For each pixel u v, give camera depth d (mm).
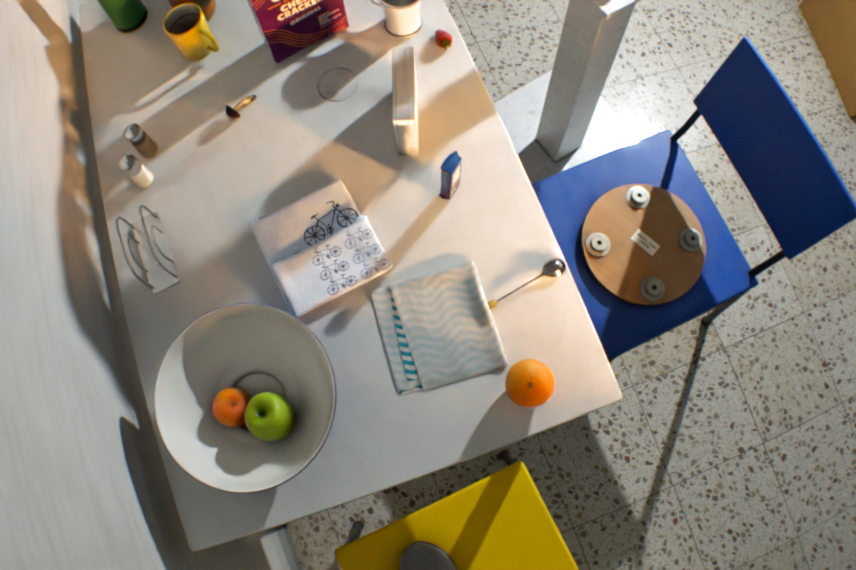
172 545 970
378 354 1043
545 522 1231
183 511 979
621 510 1673
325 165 1125
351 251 1071
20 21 977
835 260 1845
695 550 1642
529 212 1102
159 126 1150
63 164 1042
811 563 1623
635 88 1987
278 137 1140
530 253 1084
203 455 952
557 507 1677
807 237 1144
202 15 1106
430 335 1046
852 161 1931
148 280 1075
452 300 1060
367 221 1078
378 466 999
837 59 1955
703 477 1691
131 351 1107
